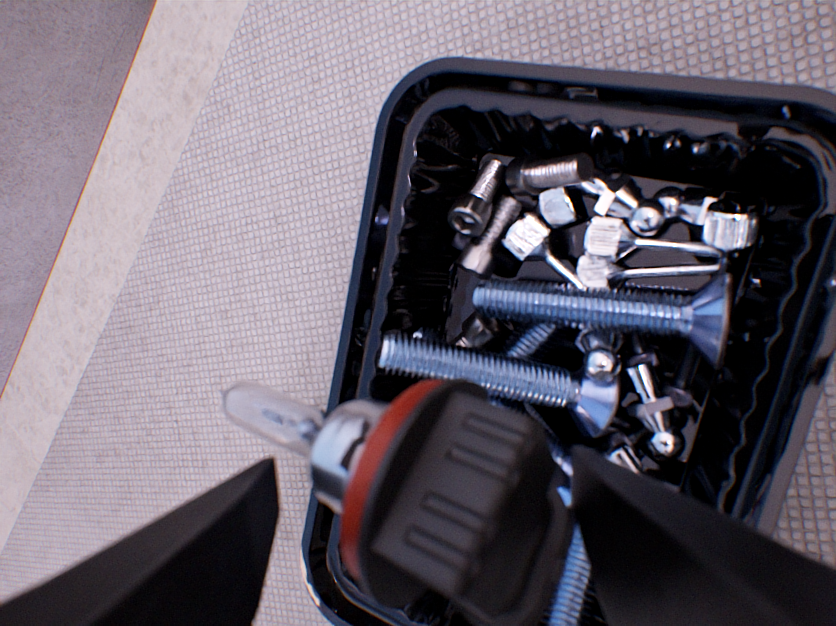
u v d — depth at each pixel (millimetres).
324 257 219
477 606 67
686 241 164
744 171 143
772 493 127
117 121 263
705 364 165
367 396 177
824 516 156
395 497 71
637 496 72
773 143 127
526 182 168
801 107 119
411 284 178
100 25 1273
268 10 222
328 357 222
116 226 269
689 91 127
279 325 231
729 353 156
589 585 156
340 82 210
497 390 160
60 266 289
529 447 71
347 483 76
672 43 162
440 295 193
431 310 190
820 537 156
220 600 72
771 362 130
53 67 1255
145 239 261
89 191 275
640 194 156
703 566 57
